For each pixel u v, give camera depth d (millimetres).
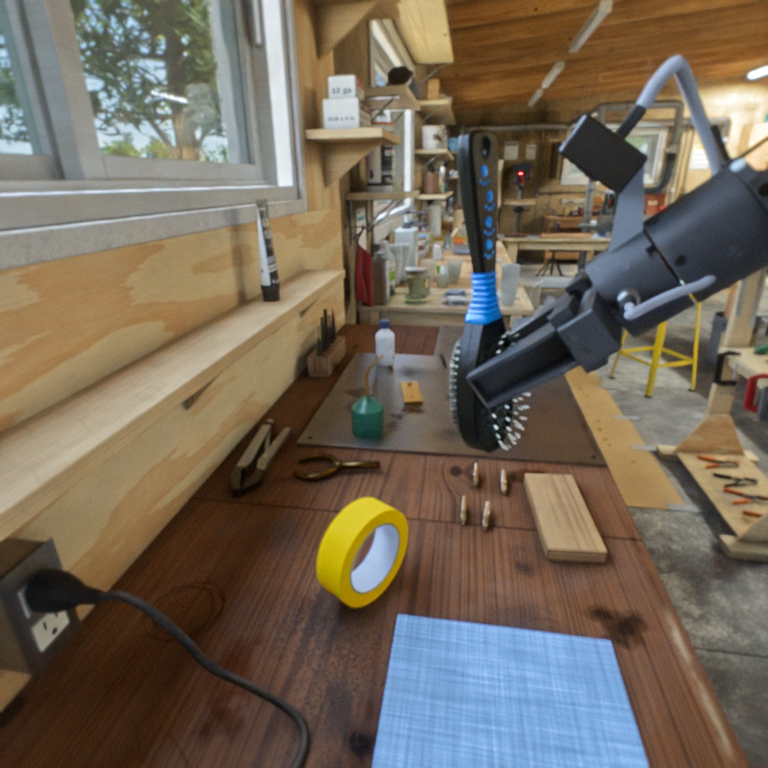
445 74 5314
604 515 692
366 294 1699
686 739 415
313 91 1216
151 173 745
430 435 907
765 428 2826
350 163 1320
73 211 517
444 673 471
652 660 483
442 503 724
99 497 556
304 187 1192
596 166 275
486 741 413
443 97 3720
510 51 4635
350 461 837
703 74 7364
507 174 8443
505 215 8692
